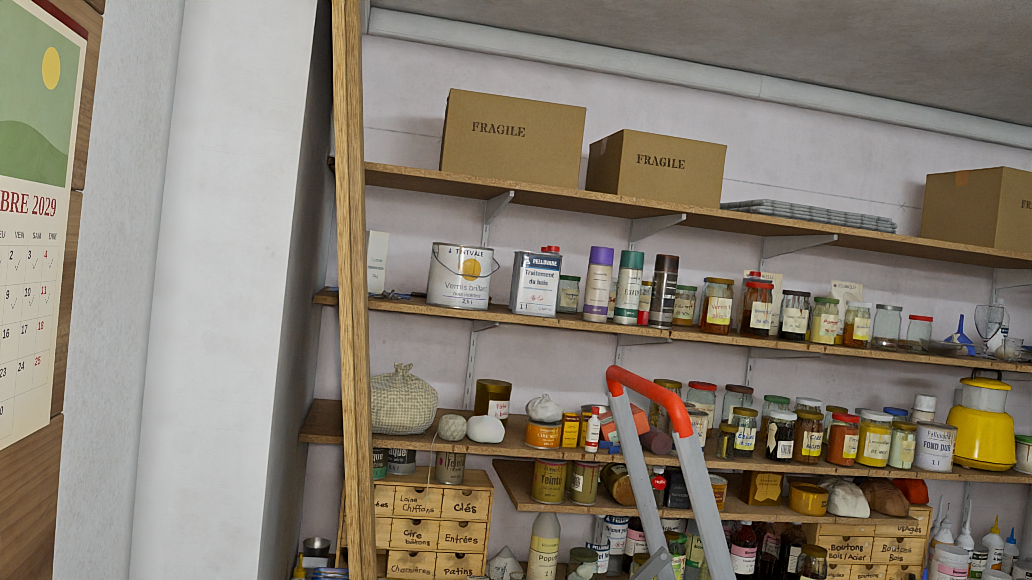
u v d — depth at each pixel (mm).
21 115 612
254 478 1187
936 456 2108
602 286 1922
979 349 2620
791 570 2307
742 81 2361
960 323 2423
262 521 1197
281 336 1205
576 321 1875
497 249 2285
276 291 1181
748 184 2427
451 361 2275
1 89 574
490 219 2180
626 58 2288
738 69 2358
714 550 1206
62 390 776
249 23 1155
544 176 1901
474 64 2247
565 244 2323
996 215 2138
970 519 2647
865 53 2052
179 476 1166
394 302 1813
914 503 2397
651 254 2376
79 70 718
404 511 2070
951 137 2561
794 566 2306
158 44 1032
